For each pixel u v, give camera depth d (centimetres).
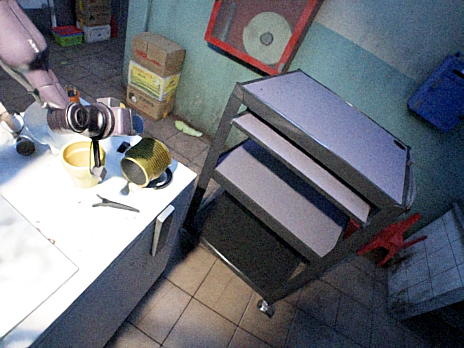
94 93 215.8
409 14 121.4
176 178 72.4
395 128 158.8
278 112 76.3
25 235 45.6
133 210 59.1
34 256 43.9
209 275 143.9
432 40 123.2
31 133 53.4
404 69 137.2
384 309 170.0
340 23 138.8
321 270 95.0
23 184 53.3
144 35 181.2
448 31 118.1
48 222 50.2
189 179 73.9
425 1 115.6
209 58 189.3
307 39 152.3
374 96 153.9
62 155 52.0
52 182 56.6
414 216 184.6
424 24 120.9
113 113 42.7
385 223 70.9
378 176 74.0
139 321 114.1
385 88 148.1
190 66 200.3
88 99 207.1
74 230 51.4
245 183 107.3
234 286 144.7
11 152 57.3
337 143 78.0
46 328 38.5
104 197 59.7
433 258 158.2
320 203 116.5
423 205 178.7
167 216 64.8
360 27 135.3
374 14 128.5
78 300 45.0
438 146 151.6
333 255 88.2
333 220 111.8
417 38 125.7
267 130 85.0
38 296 39.9
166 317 119.9
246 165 115.5
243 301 140.2
